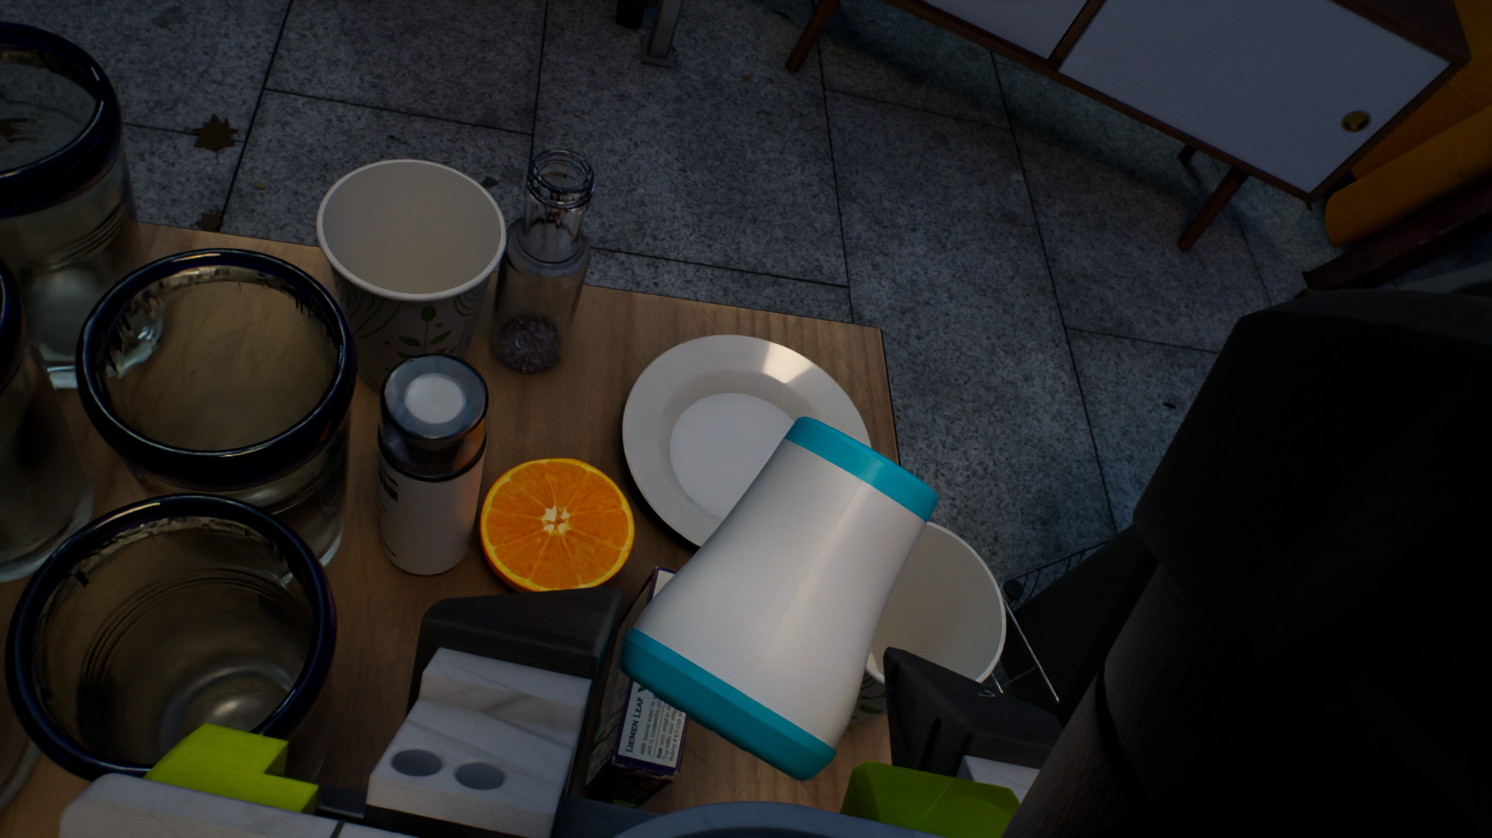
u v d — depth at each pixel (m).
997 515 1.655
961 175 2.084
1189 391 1.956
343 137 1.647
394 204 0.461
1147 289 2.078
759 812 0.111
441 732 0.128
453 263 0.491
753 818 0.110
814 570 0.187
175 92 1.591
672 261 1.724
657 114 1.901
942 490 1.647
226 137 1.573
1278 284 2.237
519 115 1.791
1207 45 1.778
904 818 0.117
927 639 0.464
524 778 0.123
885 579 0.197
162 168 1.510
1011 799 0.127
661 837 0.109
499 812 0.117
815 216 1.886
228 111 1.603
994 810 0.123
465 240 0.475
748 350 0.562
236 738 0.133
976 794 0.126
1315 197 1.958
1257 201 2.387
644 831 0.111
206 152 1.549
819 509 0.191
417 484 0.379
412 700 0.143
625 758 0.377
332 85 1.697
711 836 0.108
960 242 1.974
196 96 1.599
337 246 0.444
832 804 0.464
